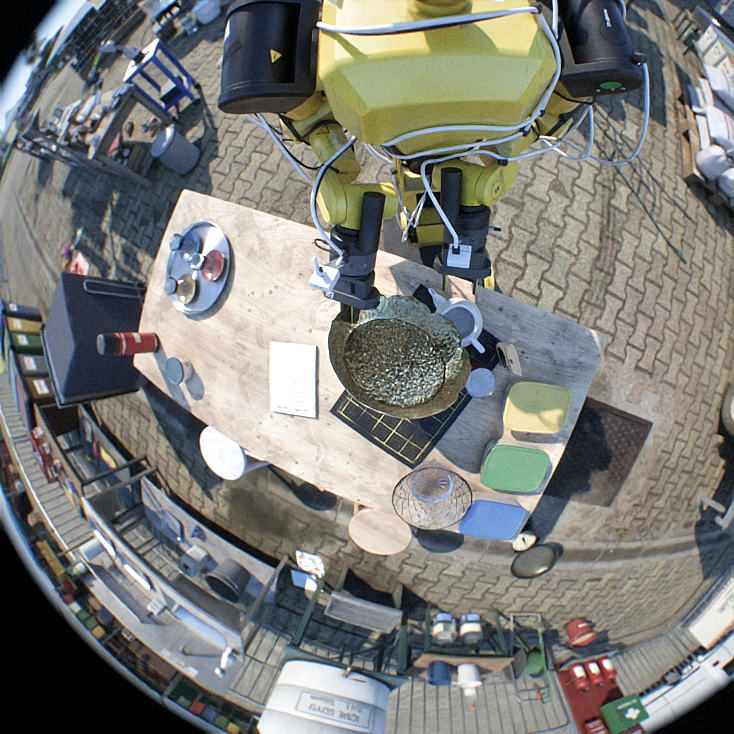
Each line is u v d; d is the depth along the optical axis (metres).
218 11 1.742
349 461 0.761
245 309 0.789
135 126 1.468
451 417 0.768
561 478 1.498
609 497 1.483
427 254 1.405
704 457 1.483
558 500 1.486
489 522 0.682
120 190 1.633
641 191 1.610
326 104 0.459
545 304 1.562
